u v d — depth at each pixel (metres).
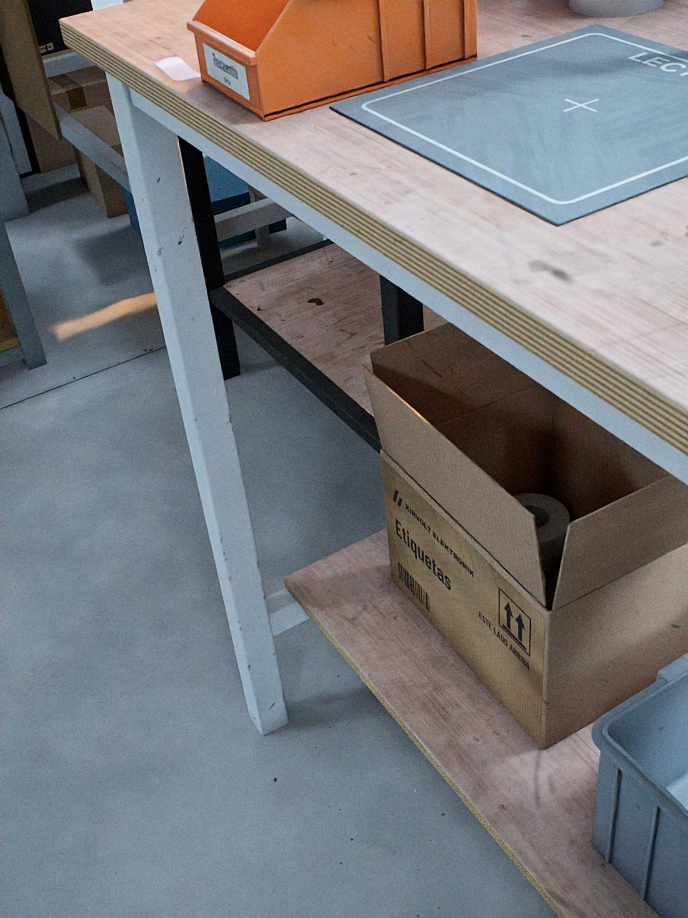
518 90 0.665
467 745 1.107
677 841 0.864
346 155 0.615
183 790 1.353
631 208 0.530
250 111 0.684
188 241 0.986
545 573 1.275
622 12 0.764
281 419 1.965
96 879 1.267
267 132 0.653
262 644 1.315
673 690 0.941
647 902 0.951
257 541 1.709
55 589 1.664
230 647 1.536
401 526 1.209
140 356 2.183
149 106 0.859
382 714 1.419
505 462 1.296
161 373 2.125
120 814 1.334
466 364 1.192
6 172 2.698
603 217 0.525
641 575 1.014
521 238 0.516
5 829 1.332
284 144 0.636
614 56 0.698
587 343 0.439
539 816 1.035
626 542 0.961
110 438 1.967
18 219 2.766
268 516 1.755
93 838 1.311
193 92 0.723
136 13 0.888
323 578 1.319
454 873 1.232
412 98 0.671
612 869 0.985
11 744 1.435
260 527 1.735
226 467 1.144
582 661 1.041
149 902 1.238
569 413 1.258
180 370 1.064
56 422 2.023
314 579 1.319
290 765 1.368
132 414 2.022
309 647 1.523
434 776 1.336
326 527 1.720
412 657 1.206
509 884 1.215
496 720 1.128
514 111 0.639
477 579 1.078
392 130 0.633
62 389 2.112
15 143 2.927
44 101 2.401
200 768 1.377
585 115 0.624
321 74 0.669
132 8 0.902
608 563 0.969
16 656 1.560
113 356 2.192
